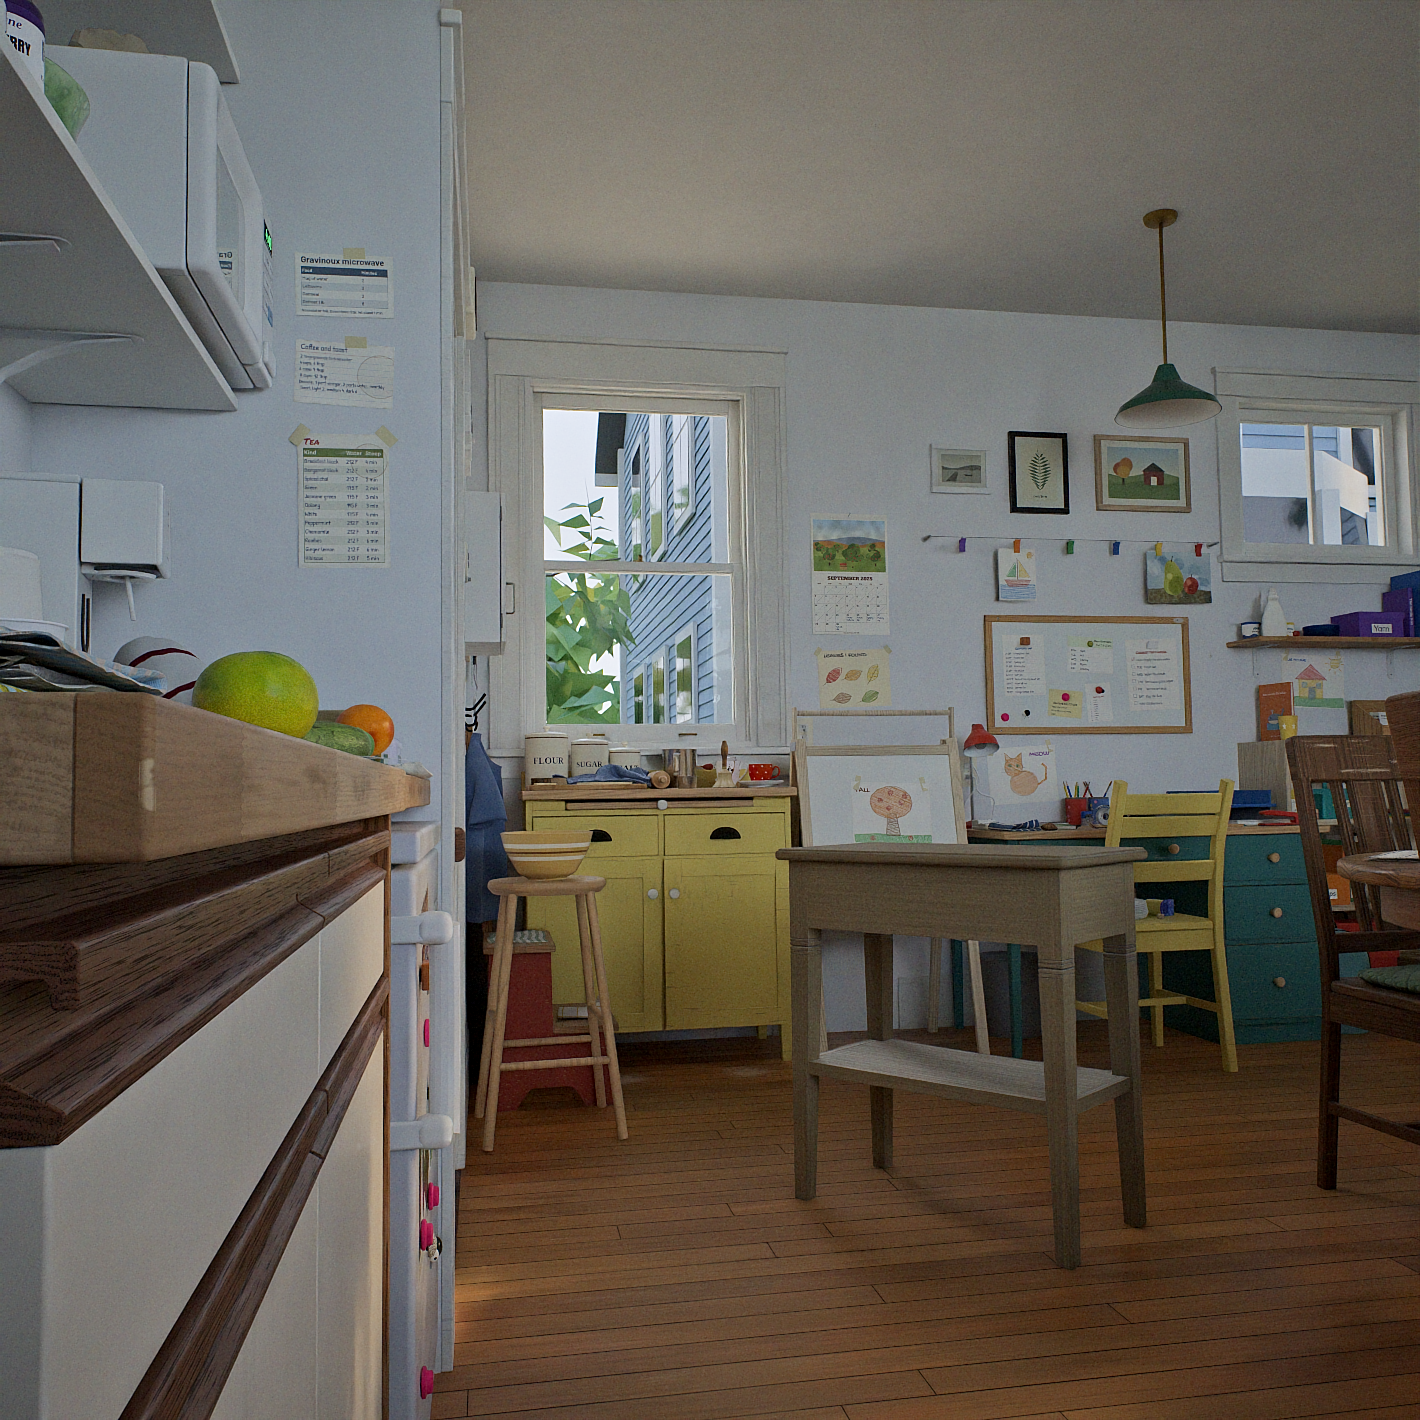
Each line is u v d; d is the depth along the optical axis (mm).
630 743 4552
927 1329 2073
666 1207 2699
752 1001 4111
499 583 3485
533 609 4547
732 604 4716
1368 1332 2042
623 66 3231
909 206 4029
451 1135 1288
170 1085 389
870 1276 2301
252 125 2015
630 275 4533
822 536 4730
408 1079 1287
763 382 4710
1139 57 3228
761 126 3531
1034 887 2394
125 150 1517
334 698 1980
